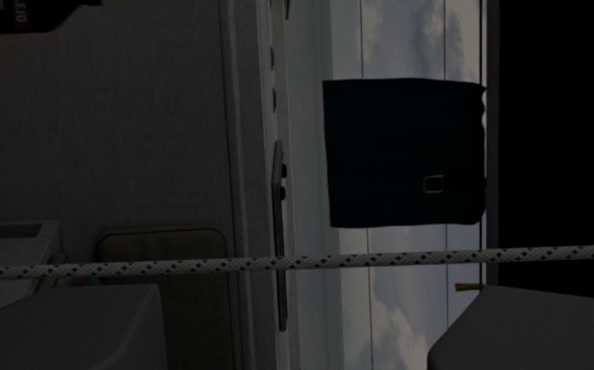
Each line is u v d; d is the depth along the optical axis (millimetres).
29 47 3546
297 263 982
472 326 123
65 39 3536
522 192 3644
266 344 4000
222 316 3742
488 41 3489
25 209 3703
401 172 3705
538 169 3621
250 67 3710
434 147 3675
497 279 3719
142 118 3607
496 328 123
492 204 3643
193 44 3535
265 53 4013
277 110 4659
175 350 3775
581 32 3492
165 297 3720
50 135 3628
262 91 3793
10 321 129
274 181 4062
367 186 3717
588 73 3529
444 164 3682
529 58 3516
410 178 3715
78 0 1811
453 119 3659
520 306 130
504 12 3476
